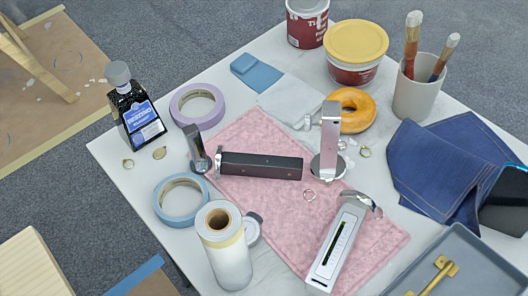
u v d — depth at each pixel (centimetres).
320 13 95.0
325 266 67.2
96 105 200.8
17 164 185.3
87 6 243.4
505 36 205.0
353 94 89.1
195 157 82.6
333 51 88.7
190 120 90.1
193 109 95.0
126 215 167.6
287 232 76.7
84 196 173.9
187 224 78.5
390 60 98.6
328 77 97.2
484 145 83.5
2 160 187.1
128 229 164.2
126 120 83.2
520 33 205.4
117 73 77.0
